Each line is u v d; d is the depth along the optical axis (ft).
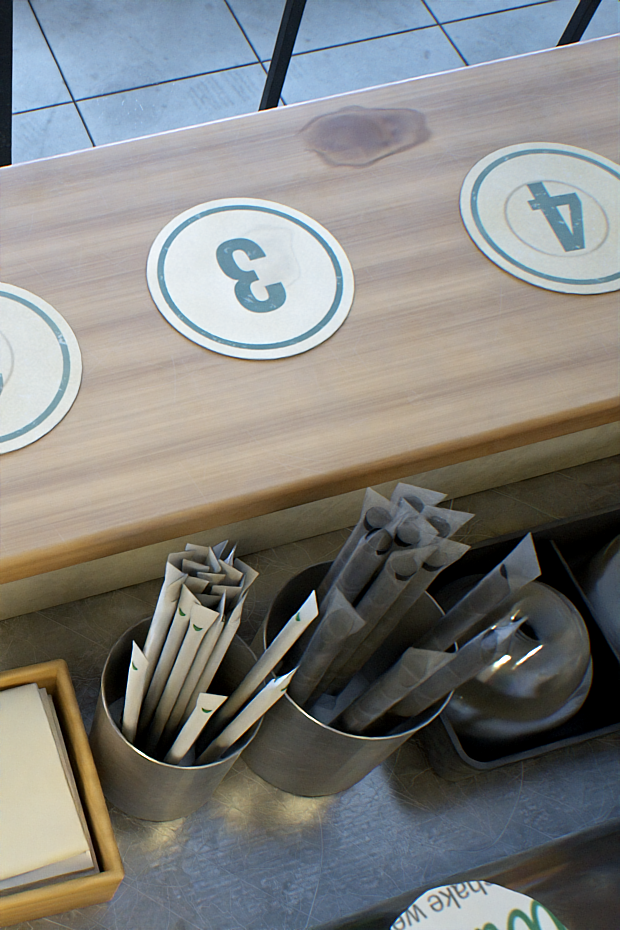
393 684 1.595
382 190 2.054
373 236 2.003
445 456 1.825
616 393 1.846
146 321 1.918
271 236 2.000
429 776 2.152
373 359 1.880
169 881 2.064
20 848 1.923
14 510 1.750
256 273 1.962
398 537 1.591
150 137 2.117
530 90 2.171
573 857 2.052
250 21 7.492
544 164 2.078
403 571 1.627
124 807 2.089
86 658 2.266
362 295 1.942
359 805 2.127
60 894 1.838
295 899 2.049
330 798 2.133
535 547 2.259
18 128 7.043
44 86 7.215
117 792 2.040
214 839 2.099
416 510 1.640
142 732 2.021
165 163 2.087
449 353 1.885
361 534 1.650
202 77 7.247
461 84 2.179
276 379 1.862
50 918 2.035
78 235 2.007
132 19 7.504
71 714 1.976
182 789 1.892
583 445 2.371
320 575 1.962
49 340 1.897
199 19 7.502
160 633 1.641
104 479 1.775
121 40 7.410
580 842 2.029
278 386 1.855
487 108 2.149
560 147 2.097
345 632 1.614
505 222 2.013
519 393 1.847
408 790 2.140
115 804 2.111
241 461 1.789
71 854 1.918
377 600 1.660
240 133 2.121
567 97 2.162
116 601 2.323
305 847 2.092
